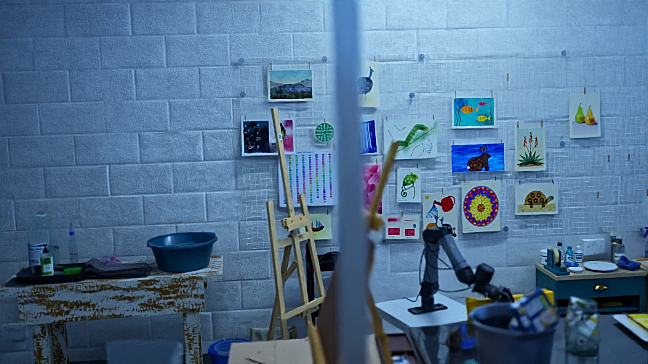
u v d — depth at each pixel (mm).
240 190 4200
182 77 4082
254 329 4269
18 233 4113
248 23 4076
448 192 4288
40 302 3515
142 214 4164
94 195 4123
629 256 4476
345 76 1163
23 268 3915
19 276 3560
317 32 4120
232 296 4279
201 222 4203
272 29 4090
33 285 3529
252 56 4103
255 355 2660
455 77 4224
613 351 2530
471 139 4283
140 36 4031
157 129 4107
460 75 4226
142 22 4018
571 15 4240
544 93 4287
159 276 3641
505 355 2179
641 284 4153
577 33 4257
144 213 4164
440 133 4264
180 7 4029
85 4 3980
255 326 4315
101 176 4112
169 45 4049
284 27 4095
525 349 2158
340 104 1169
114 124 4081
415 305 3222
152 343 1733
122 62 4038
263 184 4205
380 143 4238
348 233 1199
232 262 4250
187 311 3648
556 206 4355
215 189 4186
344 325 1219
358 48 1159
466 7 4174
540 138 4296
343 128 1174
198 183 4172
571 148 4351
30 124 4039
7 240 4113
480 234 4367
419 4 4148
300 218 3712
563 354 2515
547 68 4270
